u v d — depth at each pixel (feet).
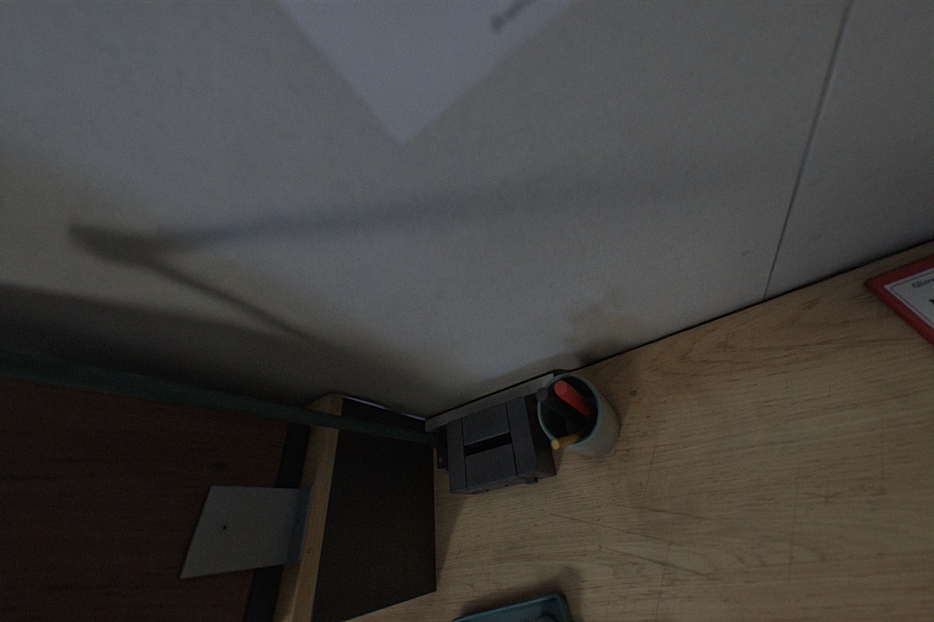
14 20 0.385
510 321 1.073
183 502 0.846
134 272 0.707
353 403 1.343
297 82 0.471
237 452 0.991
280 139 0.530
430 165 0.600
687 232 0.839
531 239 0.785
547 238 0.790
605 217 0.760
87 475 0.728
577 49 0.484
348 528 1.120
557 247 0.820
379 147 0.561
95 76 0.436
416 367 1.251
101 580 0.691
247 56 0.440
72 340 0.859
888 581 0.765
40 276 0.683
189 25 0.408
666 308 1.141
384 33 0.424
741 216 0.818
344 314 0.925
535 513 1.261
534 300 0.994
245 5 0.401
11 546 0.618
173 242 0.659
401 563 1.247
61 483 0.694
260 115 0.498
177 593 0.776
